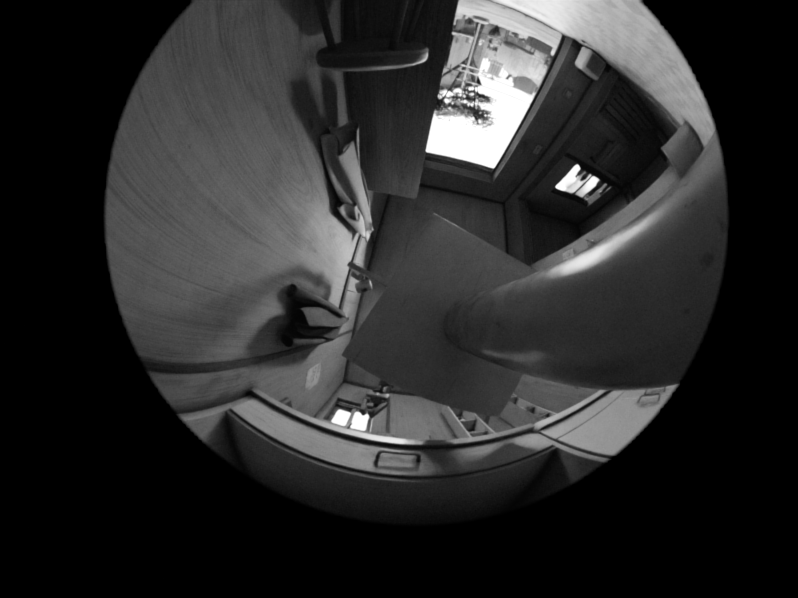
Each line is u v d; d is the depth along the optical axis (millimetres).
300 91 347
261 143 288
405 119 681
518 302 179
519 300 180
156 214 69
